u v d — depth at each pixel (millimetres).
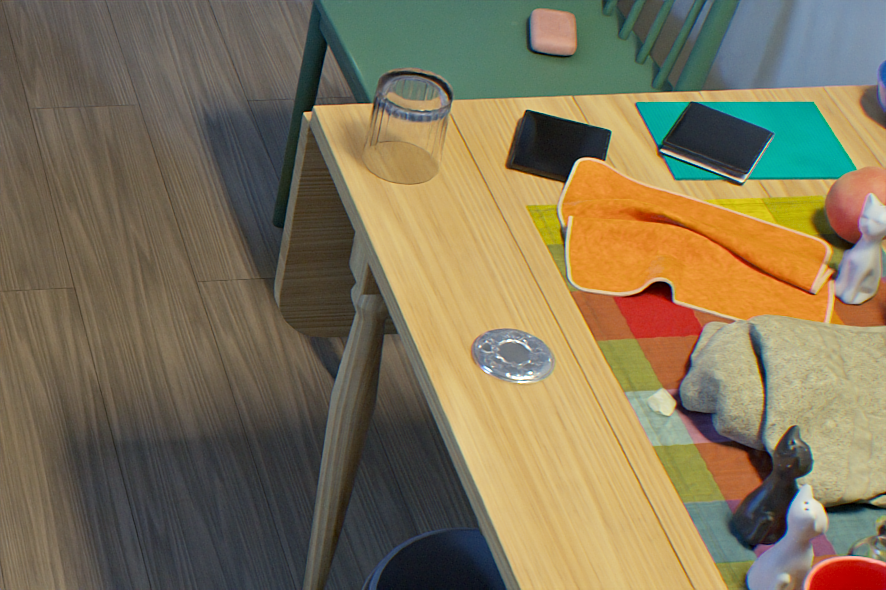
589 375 2039
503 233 2204
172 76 3733
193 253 3352
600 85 2952
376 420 3077
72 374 3117
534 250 2185
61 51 3775
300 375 3143
